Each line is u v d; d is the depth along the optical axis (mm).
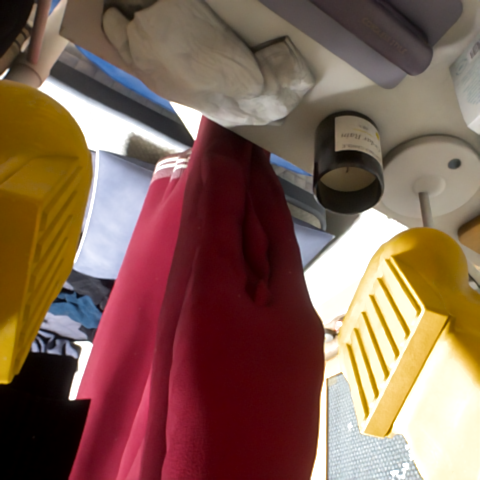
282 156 531
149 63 367
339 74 444
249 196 438
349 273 1347
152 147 1133
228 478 230
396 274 101
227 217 385
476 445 68
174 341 299
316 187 470
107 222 1133
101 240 1178
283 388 268
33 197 60
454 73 428
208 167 432
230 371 268
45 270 72
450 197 570
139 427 464
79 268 1306
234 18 397
